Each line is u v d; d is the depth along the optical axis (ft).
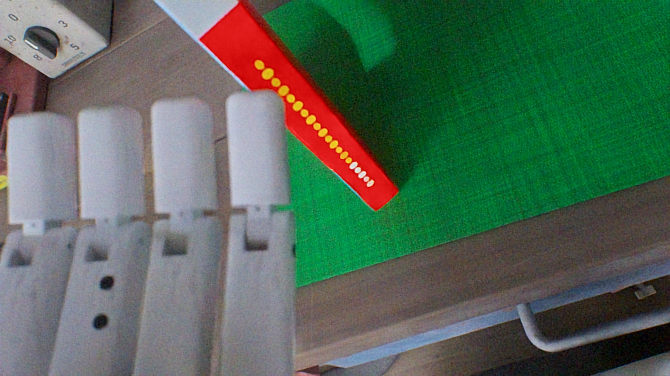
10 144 0.412
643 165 0.884
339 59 1.330
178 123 0.398
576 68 1.017
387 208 1.078
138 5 1.956
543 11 1.108
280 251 0.375
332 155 0.880
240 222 0.394
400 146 1.129
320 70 1.345
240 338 0.348
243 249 0.381
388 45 1.272
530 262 0.909
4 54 2.093
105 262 0.386
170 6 0.559
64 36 1.838
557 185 0.937
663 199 0.854
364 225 1.086
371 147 1.164
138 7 1.950
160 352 0.351
